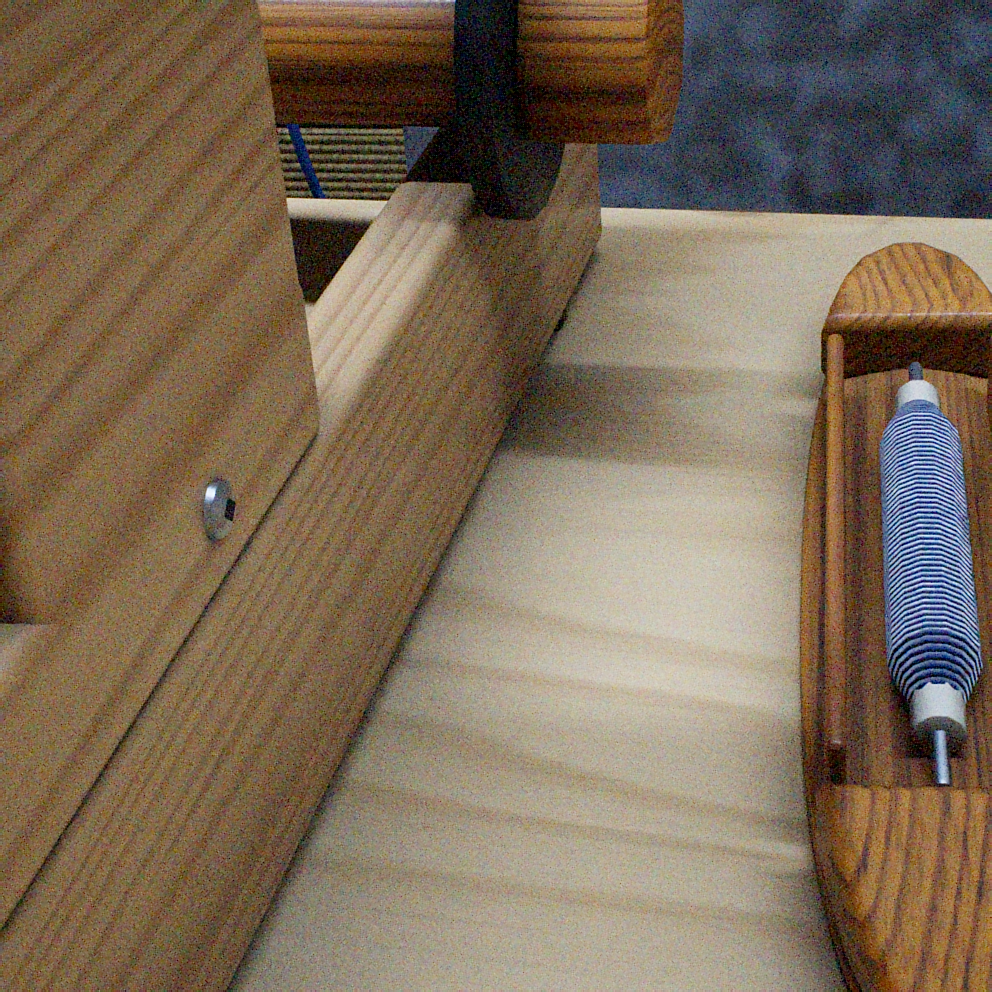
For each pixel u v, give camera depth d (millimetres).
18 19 237
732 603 401
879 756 349
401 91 415
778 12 928
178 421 287
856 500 416
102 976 275
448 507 414
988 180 971
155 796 287
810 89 947
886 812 317
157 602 284
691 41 934
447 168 430
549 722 376
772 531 421
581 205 506
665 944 327
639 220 549
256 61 305
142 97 269
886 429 418
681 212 551
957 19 931
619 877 340
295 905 341
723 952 324
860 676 369
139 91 268
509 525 431
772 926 328
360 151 1944
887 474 404
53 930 260
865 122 955
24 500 247
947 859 308
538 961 326
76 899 266
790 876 337
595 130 408
